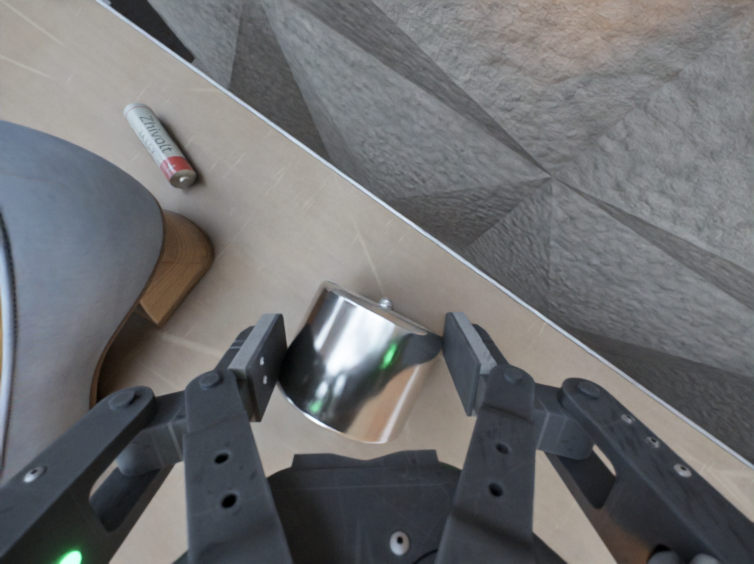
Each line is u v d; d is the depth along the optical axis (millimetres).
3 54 184
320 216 169
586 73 138
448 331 123
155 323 163
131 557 162
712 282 208
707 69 115
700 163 138
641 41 117
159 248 132
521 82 156
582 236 251
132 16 221
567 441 81
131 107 162
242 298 168
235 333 167
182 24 378
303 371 107
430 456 64
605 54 127
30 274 91
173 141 167
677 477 59
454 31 145
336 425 102
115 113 178
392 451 159
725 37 106
